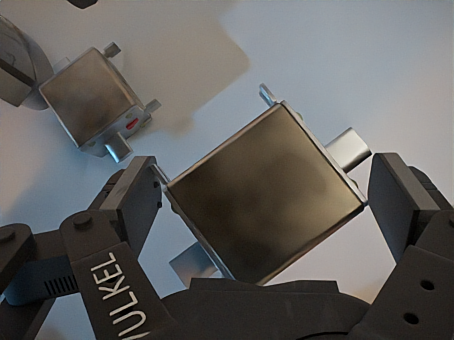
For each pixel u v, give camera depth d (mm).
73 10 258
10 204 244
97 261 74
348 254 211
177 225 227
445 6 223
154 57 244
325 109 224
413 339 55
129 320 61
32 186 243
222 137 231
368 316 59
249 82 233
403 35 224
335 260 211
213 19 243
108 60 233
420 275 66
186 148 233
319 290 73
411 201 97
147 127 238
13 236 91
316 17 233
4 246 88
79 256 83
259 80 232
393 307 60
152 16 249
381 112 219
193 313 69
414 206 95
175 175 231
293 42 233
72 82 217
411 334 56
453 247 79
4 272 81
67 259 92
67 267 93
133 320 61
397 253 105
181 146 233
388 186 112
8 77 69
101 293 67
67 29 256
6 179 247
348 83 225
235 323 66
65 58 235
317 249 214
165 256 225
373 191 128
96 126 211
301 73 229
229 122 231
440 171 210
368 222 212
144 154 236
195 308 70
